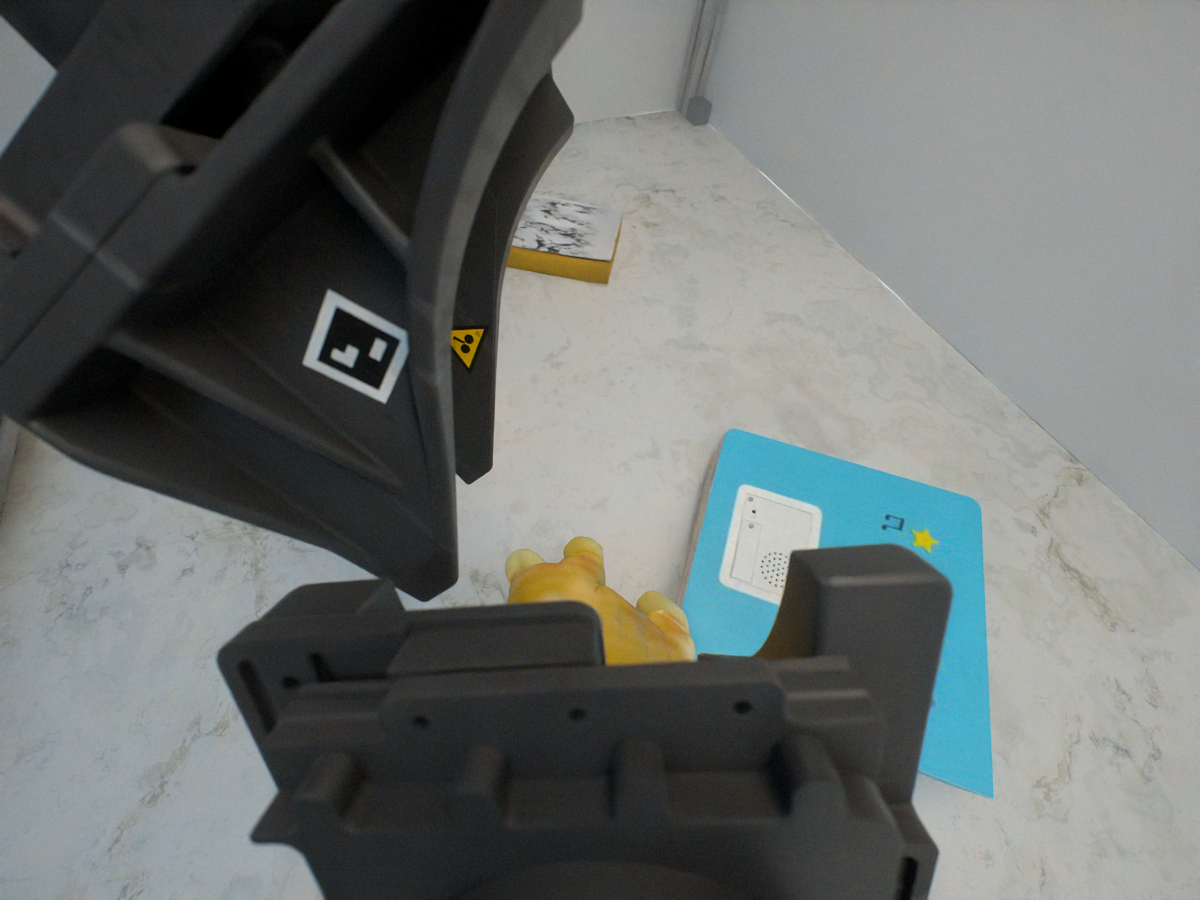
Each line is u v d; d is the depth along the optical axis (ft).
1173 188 1.035
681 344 1.489
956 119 1.358
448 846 0.177
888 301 1.677
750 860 0.172
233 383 0.229
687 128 2.254
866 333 1.580
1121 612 1.125
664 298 1.599
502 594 1.041
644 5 1.919
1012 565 1.169
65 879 0.757
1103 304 1.200
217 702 0.897
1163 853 0.881
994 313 1.430
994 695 1.005
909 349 1.553
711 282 1.661
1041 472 1.326
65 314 0.183
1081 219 1.186
